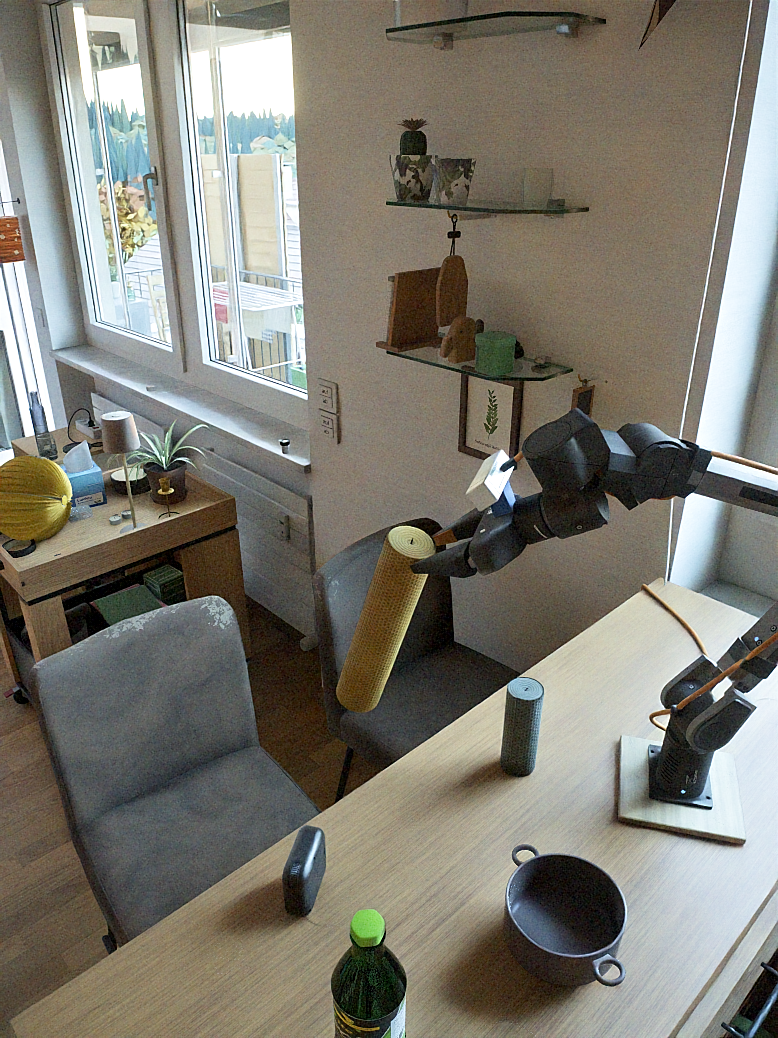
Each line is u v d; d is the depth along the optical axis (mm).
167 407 2882
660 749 1050
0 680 2883
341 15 1679
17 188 3397
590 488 755
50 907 2007
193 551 2481
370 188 1786
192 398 2936
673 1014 734
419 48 1554
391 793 1003
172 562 3012
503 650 1953
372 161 1753
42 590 2156
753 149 1177
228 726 1563
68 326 3690
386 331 1635
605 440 727
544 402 1612
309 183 1937
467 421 1782
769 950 1111
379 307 1892
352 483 2206
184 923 829
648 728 1111
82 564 2218
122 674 1408
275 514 2759
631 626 1348
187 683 1488
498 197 1532
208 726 1539
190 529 2444
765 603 1617
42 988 1802
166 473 2524
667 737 961
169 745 1501
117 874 1311
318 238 1979
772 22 1093
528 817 965
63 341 3697
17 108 3209
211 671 1508
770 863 893
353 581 1666
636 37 1228
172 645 1456
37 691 1305
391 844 928
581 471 733
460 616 2037
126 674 1413
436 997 755
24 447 3290
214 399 2923
